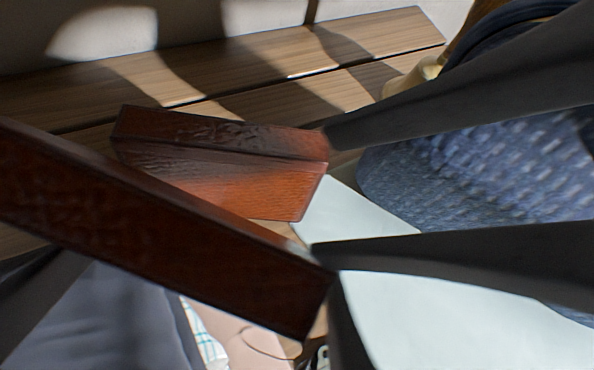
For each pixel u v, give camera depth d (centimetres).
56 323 18.5
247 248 9.8
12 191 8.8
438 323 26.7
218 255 9.7
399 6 44.9
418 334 26.1
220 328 23.7
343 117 10.7
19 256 20.0
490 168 20.0
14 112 28.2
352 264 8.9
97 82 31.0
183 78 33.0
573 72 8.0
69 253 11.2
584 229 5.9
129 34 31.5
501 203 21.1
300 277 10.1
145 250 9.3
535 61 8.1
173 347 18.8
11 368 17.6
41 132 12.3
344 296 10.5
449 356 25.8
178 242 9.5
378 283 27.3
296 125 33.0
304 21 39.8
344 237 28.6
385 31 42.2
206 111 31.8
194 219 9.6
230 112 32.2
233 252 9.8
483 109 9.4
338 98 35.6
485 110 9.4
